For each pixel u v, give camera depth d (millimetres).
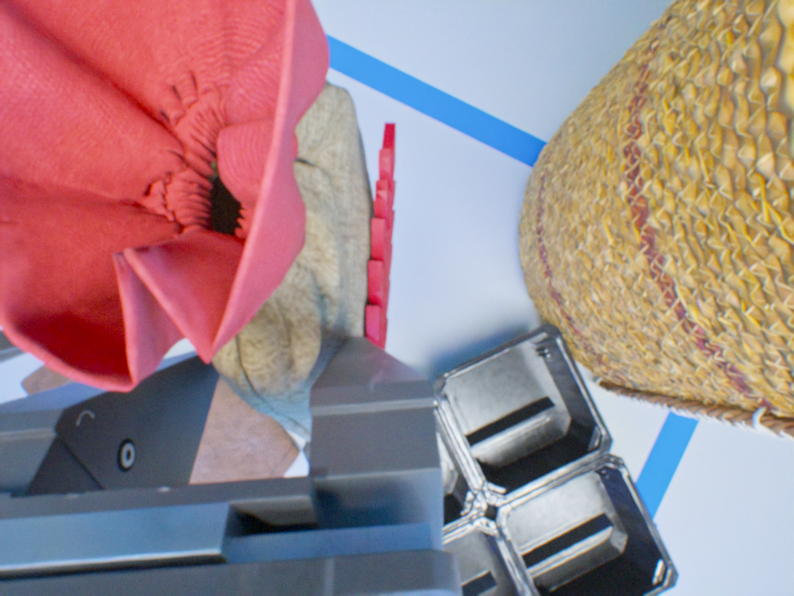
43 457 100
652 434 473
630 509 428
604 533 451
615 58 503
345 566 78
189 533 83
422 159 488
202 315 96
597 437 418
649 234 255
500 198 487
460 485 446
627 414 474
